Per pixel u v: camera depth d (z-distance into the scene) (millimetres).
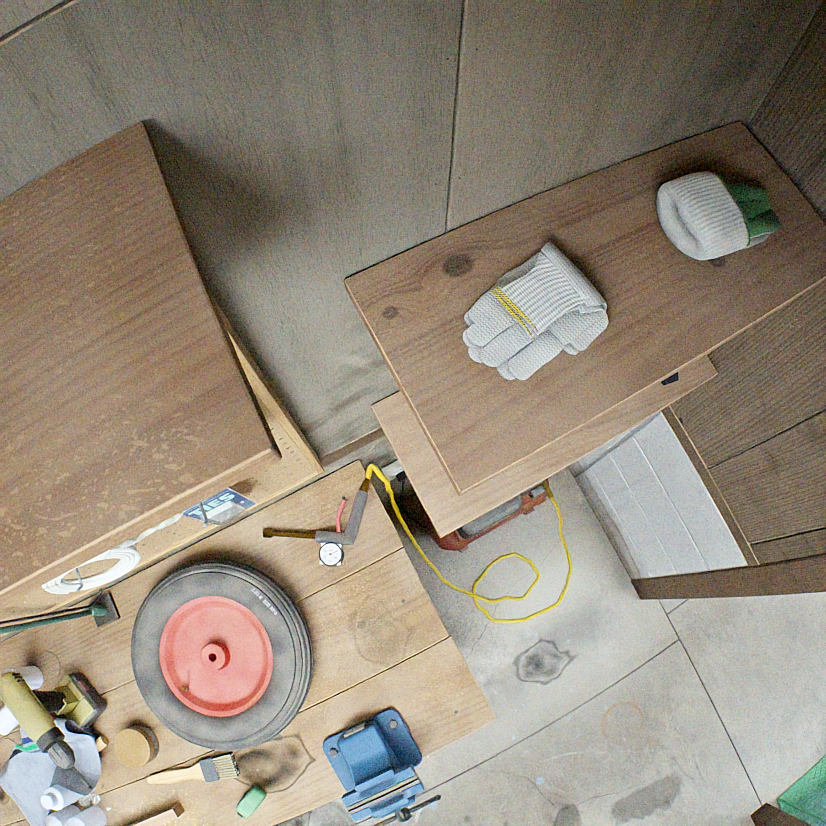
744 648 1862
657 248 588
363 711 1067
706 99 577
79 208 274
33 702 846
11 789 930
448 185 523
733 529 1188
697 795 1704
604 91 488
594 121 529
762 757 1733
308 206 452
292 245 488
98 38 233
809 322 747
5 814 956
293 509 1185
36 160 275
